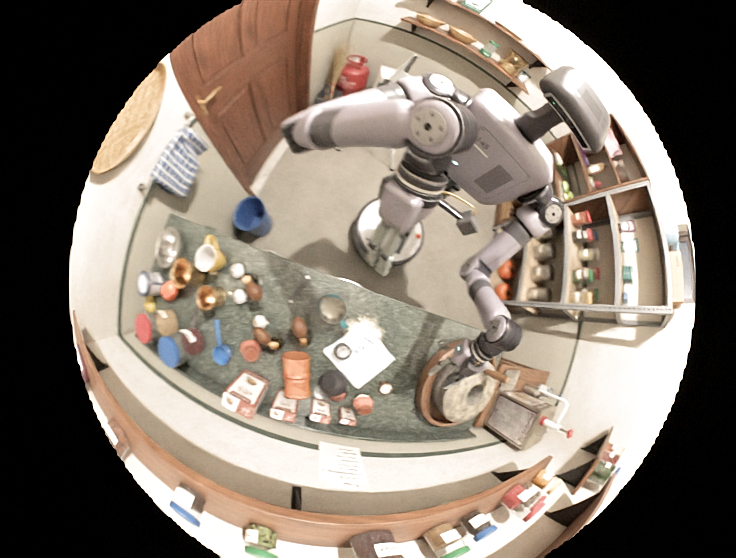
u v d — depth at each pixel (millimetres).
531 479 304
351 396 688
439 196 228
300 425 566
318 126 224
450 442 727
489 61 638
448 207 232
